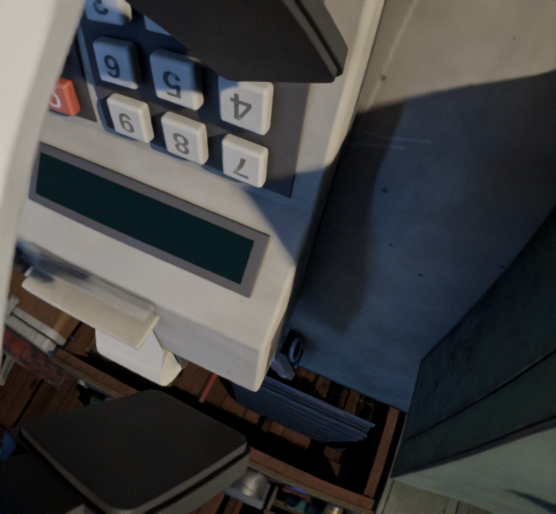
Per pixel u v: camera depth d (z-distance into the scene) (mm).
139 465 62
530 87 110
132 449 66
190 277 177
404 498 1391
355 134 156
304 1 57
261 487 1297
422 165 154
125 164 169
